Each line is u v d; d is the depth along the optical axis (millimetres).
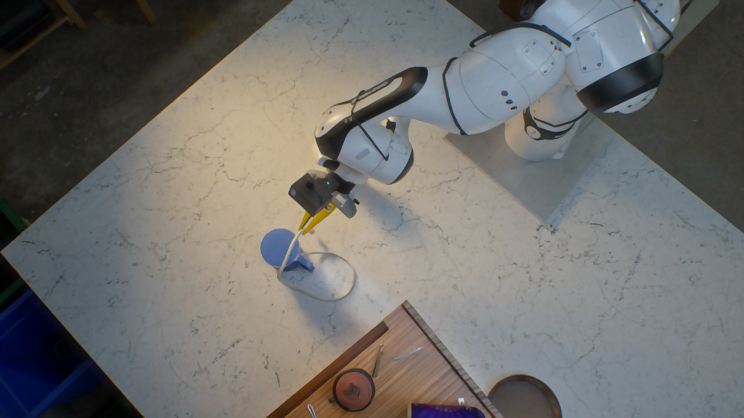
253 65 1279
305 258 1138
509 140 1207
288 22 1319
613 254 1161
